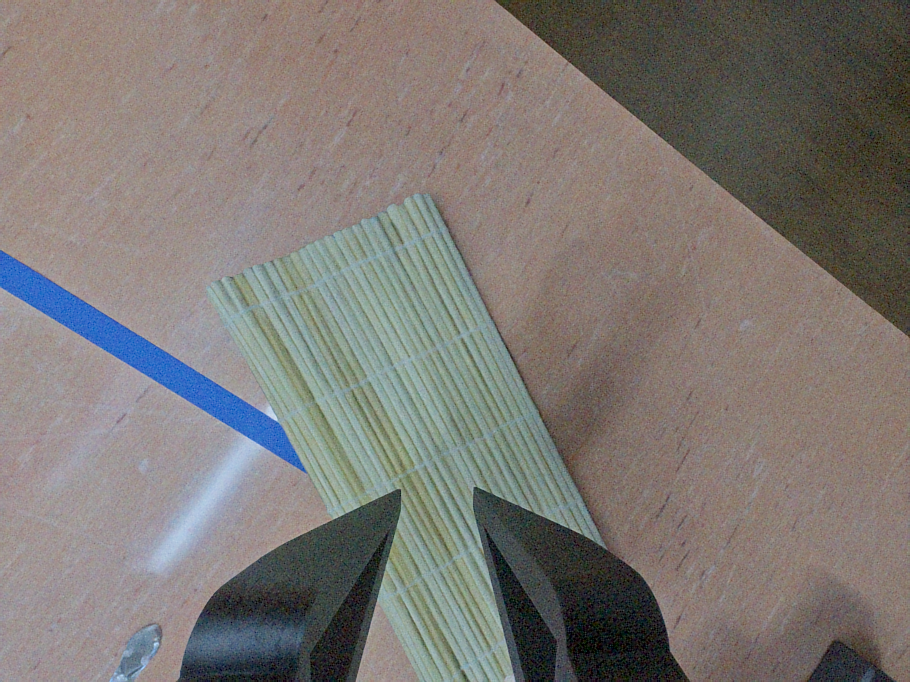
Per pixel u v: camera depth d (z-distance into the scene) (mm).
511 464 153
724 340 168
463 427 150
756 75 921
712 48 908
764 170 933
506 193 157
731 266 167
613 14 883
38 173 140
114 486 147
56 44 139
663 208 163
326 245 141
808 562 176
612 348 164
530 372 161
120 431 146
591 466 165
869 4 940
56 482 145
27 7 138
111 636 149
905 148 965
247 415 150
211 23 144
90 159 142
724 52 911
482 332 148
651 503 168
